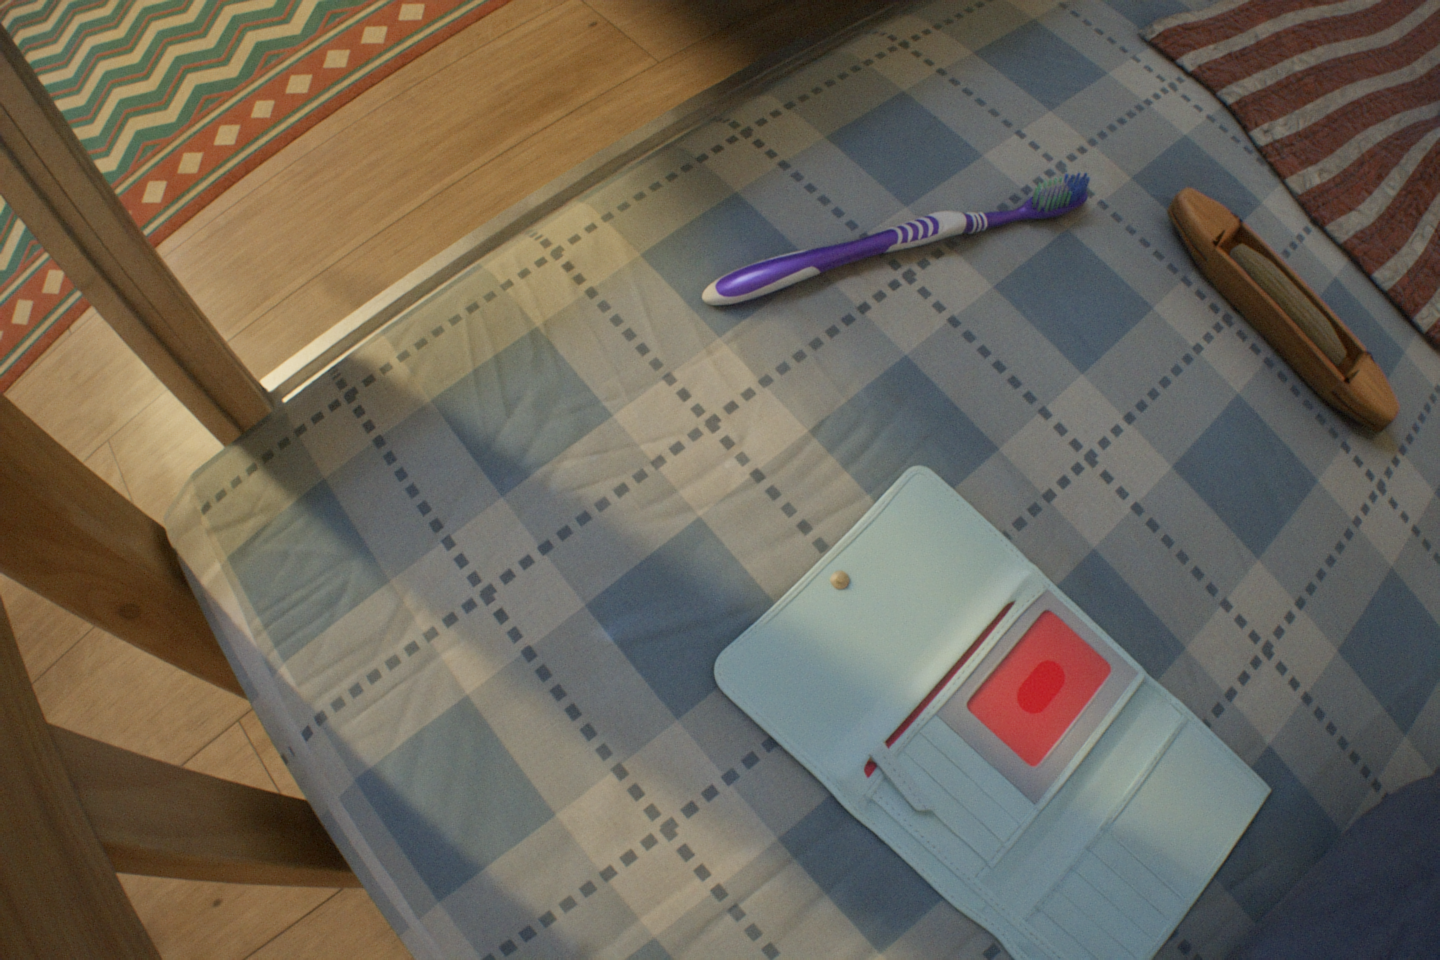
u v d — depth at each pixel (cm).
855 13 84.5
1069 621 33.9
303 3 118.9
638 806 31.7
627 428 37.6
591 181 76.6
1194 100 45.8
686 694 33.4
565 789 31.9
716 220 41.6
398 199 103.2
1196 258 40.4
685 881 30.6
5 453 24.5
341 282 98.5
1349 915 22.3
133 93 113.2
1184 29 47.8
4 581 83.5
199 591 35.7
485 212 102.1
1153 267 41.1
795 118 44.2
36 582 28.9
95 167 43.0
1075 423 37.8
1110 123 44.7
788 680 33.2
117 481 88.7
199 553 35.8
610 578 35.2
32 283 99.3
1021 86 45.6
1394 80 48.0
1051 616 34.0
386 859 31.0
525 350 39.1
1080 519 36.1
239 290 98.4
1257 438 37.6
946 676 33.1
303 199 103.6
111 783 21.8
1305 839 30.4
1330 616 34.2
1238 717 32.7
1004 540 35.3
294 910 72.0
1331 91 46.8
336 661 33.6
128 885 71.4
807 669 33.4
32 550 27.8
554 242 41.4
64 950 13.9
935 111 44.6
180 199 103.6
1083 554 35.5
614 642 34.2
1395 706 32.4
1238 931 29.1
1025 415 37.9
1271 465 37.1
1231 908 29.5
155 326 52.2
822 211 41.7
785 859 30.9
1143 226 42.0
